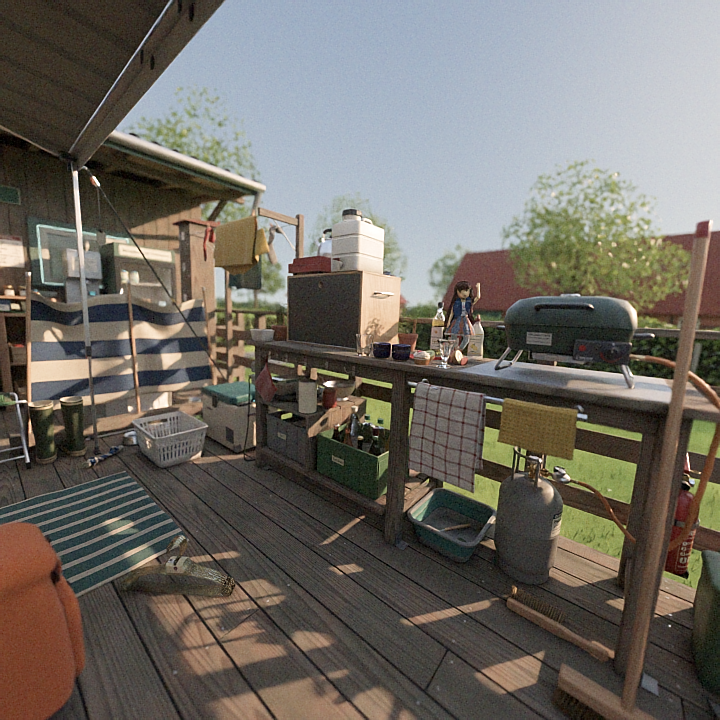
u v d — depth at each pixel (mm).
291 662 926
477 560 1349
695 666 946
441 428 1120
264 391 1905
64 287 3423
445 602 1144
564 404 959
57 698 741
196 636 989
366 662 935
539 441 926
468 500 1584
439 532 1328
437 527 1543
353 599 1141
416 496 1578
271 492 1795
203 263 3142
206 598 1121
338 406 1870
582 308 949
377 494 1486
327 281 1713
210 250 3178
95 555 1286
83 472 1922
